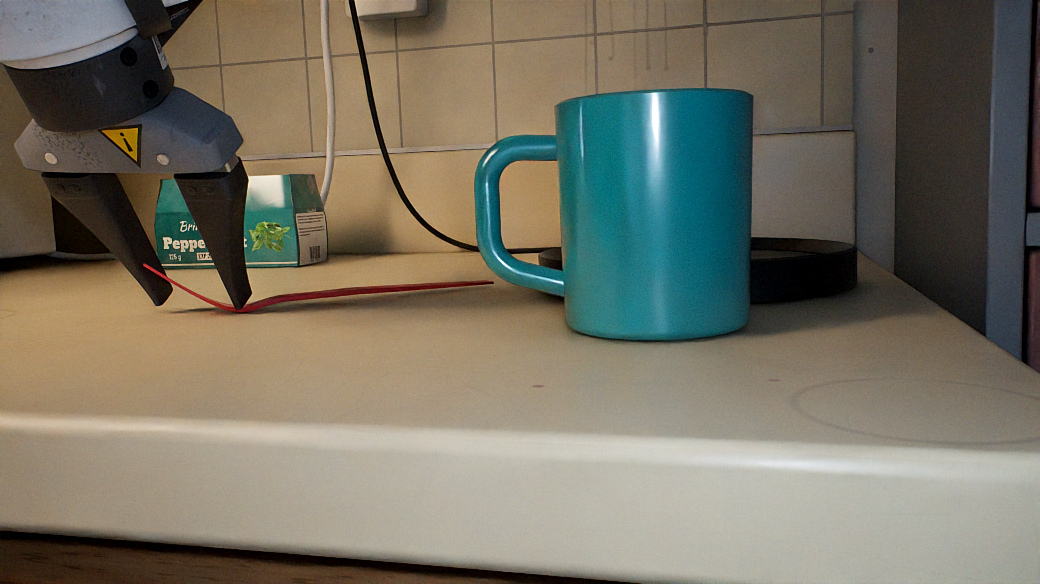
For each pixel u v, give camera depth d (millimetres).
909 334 331
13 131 823
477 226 367
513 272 365
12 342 392
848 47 744
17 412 261
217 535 241
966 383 252
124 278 697
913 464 192
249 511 237
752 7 761
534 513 216
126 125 377
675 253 325
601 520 211
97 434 248
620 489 209
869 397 240
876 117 754
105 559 280
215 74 907
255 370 308
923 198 625
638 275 328
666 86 788
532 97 822
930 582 193
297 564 261
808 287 426
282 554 262
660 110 318
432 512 223
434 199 847
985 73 459
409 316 427
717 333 335
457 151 837
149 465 244
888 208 760
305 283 605
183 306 501
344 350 341
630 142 322
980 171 469
